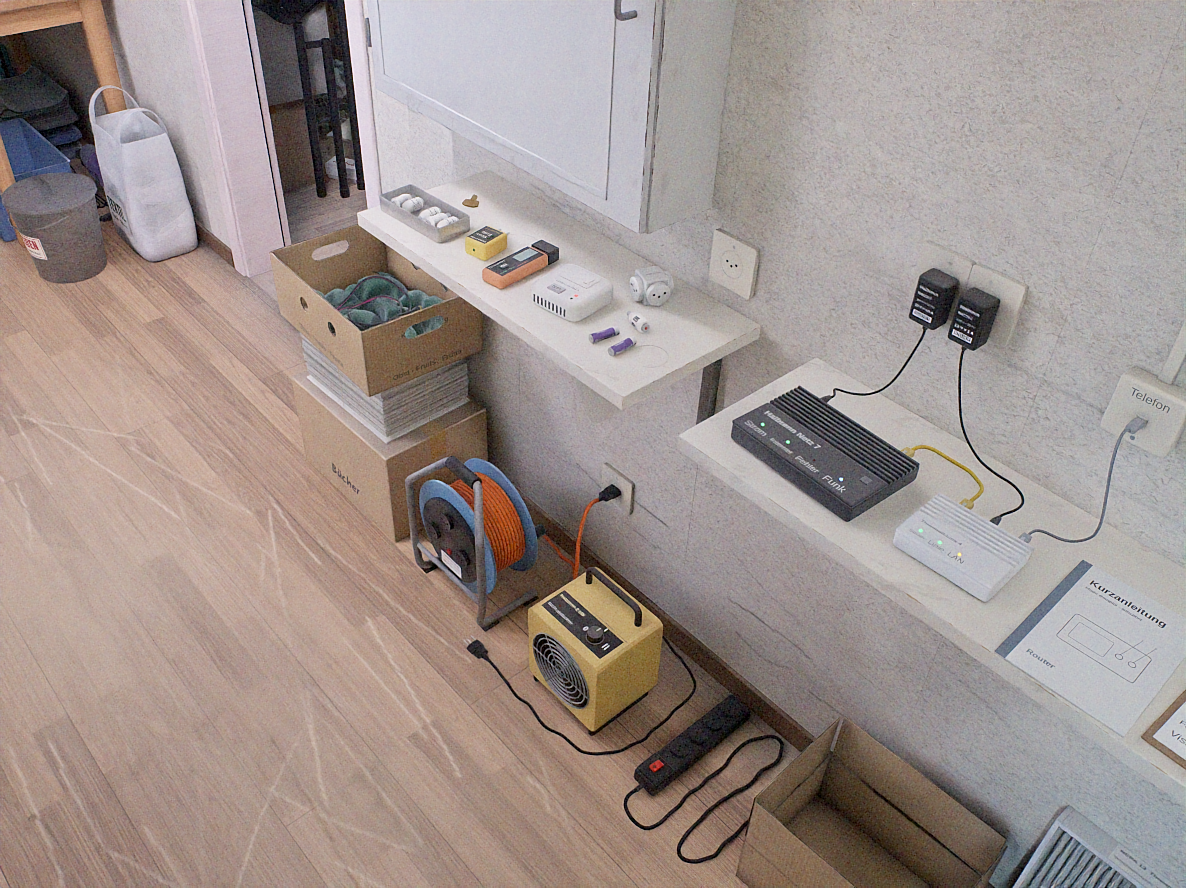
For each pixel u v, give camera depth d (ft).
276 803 6.228
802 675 6.340
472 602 7.507
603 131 4.904
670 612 7.206
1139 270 3.771
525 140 5.395
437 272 5.703
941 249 4.332
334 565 7.739
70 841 5.997
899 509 4.315
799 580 5.985
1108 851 4.902
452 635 7.266
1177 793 3.380
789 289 5.115
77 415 8.988
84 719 6.632
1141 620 3.872
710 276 5.464
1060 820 5.013
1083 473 4.289
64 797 6.209
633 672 6.508
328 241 7.711
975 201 4.155
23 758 6.401
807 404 4.656
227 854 5.970
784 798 5.917
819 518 4.256
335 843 6.046
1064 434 4.282
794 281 5.068
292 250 7.551
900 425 4.754
